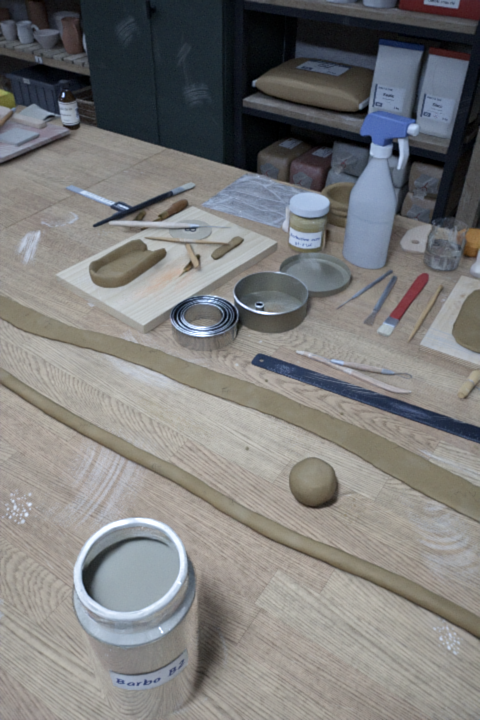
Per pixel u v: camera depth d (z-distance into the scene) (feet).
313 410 2.593
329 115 8.127
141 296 3.151
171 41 8.524
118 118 9.877
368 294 3.297
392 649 1.848
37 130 4.892
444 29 6.676
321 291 3.240
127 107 9.641
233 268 3.368
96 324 3.061
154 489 2.290
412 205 8.352
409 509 2.237
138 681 1.501
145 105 9.411
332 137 9.724
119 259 3.387
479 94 7.708
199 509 2.224
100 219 3.904
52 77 12.231
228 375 2.756
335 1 7.283
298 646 1.851
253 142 9.652
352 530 2.165
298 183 9.078
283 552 2.095
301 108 8.324
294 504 2.247
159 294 3.167
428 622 1.913
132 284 3.234
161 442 2.469
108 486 2.298
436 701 1.737
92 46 9.374
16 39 11.203
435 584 2.012
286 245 3.684
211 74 8.446
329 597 1.972
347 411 2.617
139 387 2.714
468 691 1.759
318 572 2.039
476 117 7.994
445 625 1.907
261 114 8.548
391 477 2.348
